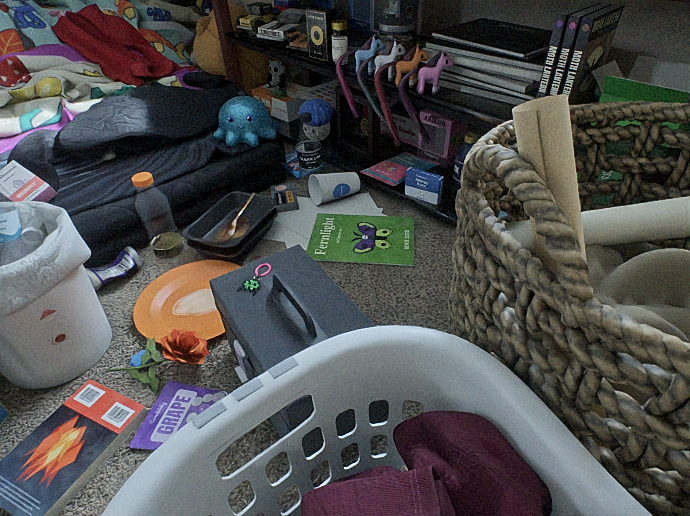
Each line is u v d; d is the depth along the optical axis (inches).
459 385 18.85
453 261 23.38
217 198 48.72
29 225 31.83
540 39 38.19
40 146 45.94
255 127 50.37
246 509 19.04
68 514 26.26
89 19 62.22
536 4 46.22
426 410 20.78
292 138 59.81
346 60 47.16
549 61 32.85
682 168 26.37
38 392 32.66
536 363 16.50
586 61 32.09
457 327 23.75
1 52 56.89
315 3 62.61
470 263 19.98
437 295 39.04
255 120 50.08
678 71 32.39
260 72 66.98
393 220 47.48
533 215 13.90
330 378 18.86
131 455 28.80
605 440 16.00
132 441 29.22
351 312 27.64
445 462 16.90
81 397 31.10
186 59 71.62
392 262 42.20
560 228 13.42
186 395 31.46
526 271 15.27
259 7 57.64
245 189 50.59
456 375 18.72
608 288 22.29
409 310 37.76
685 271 20.06
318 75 73.64
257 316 27.61
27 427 30.57
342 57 44.92
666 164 26.76
